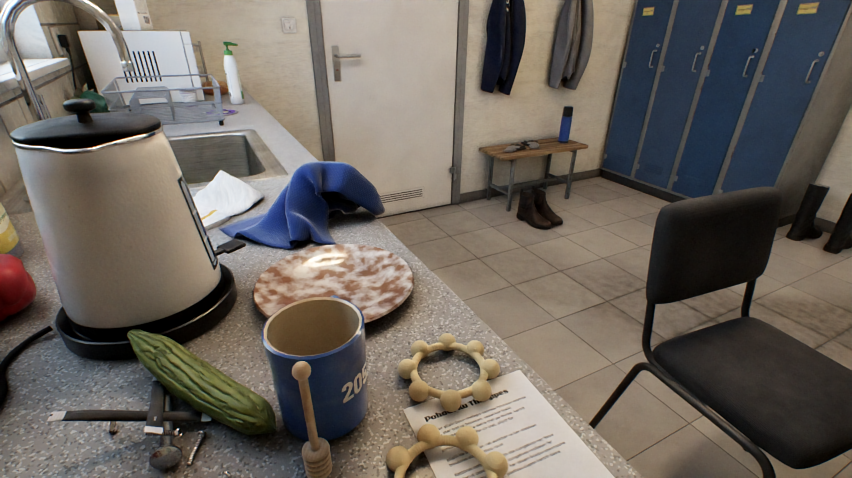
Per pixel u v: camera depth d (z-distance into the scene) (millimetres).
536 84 3144
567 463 338
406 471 332
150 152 408
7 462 335
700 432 1452
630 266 2449
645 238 2773
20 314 502
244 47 2200
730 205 1081
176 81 1703
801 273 2398
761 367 1072
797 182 2762
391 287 538
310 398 293
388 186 2939
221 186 801
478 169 3234
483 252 2581
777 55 2514
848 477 1313
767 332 1188
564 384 1640
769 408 950
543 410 384
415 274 592
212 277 492
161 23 2006
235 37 2164
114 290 415
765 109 2625
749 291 1275
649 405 1554
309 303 369
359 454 344
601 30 3206
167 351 392
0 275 468
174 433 341
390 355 447
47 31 1390
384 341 466
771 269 2435
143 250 415
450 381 415
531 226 2921
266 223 703
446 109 2890
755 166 2740
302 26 2281
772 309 2090
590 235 2804
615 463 339
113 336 435
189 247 456
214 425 367
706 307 2099
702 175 3048
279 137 1283
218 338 468
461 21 2665
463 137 3049
